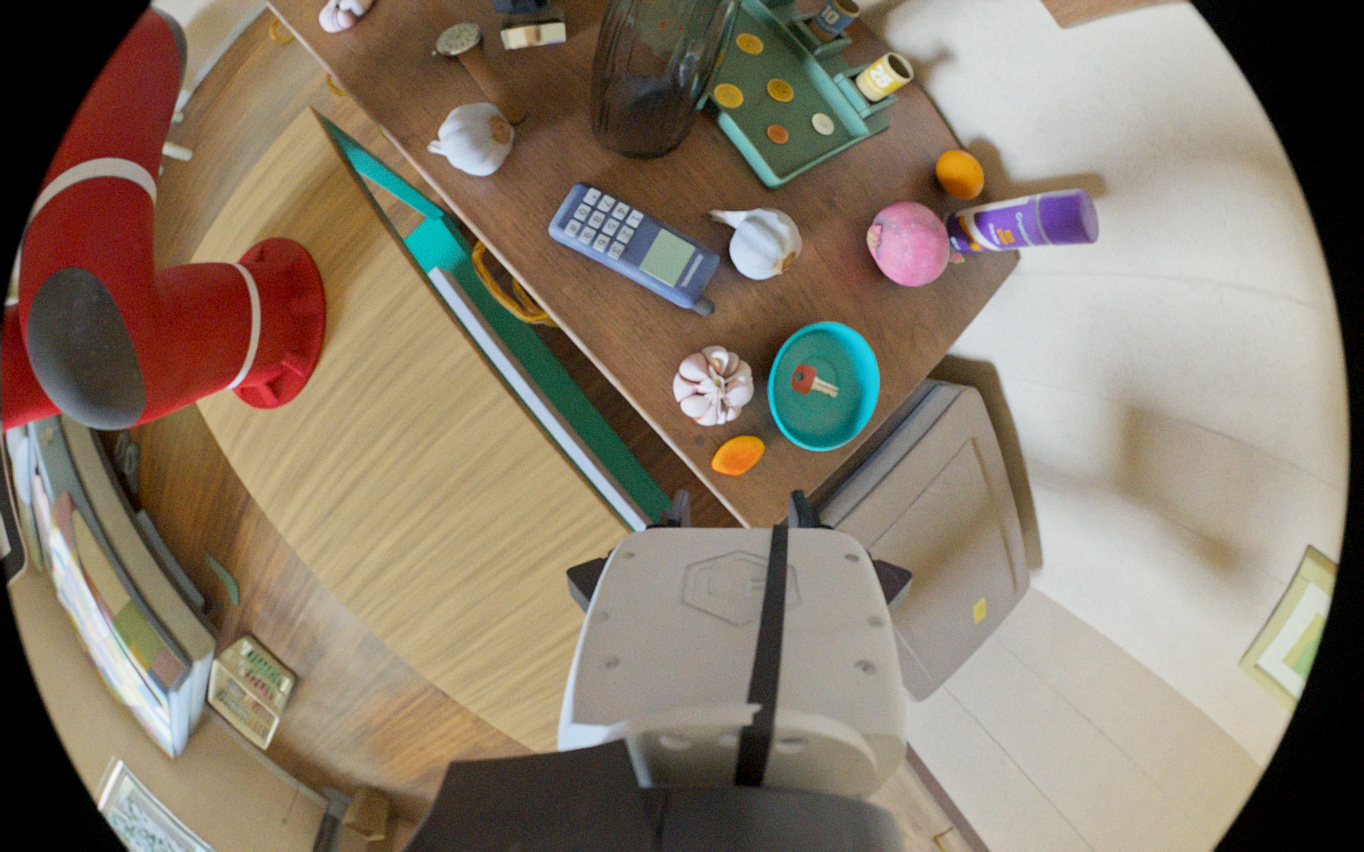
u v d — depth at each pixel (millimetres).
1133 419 310
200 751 782
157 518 844
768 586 119
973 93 245
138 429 739
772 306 320
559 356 1081
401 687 1252
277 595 1066
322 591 1102
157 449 797
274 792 1089
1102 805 264
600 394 1127
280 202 294
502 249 273
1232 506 154
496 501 439
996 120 249
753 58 256
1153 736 268
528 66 233
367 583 432
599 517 465
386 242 345
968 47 201
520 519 449
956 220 308
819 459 363
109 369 71
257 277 259
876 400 327
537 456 435
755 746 66
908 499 547
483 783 56
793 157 287
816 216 307
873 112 261
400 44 197
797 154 286
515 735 535
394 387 387
